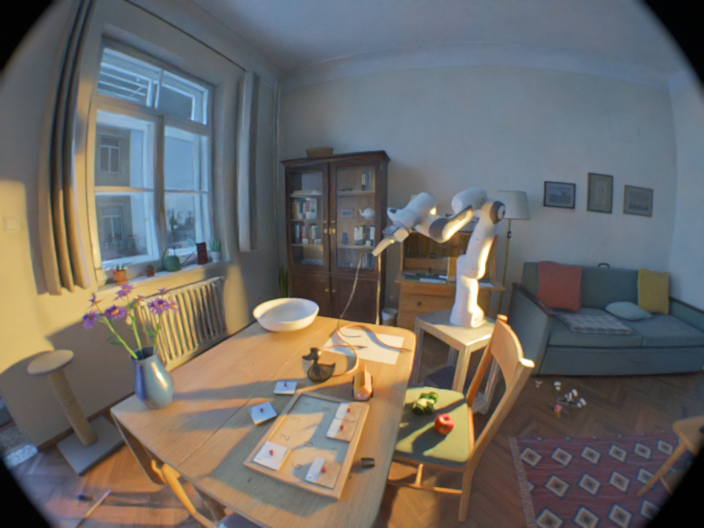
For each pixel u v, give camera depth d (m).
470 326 1.222
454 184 2.364
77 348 1.018
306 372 0.760
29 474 0.498
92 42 0.798
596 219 1.901
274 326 0.965
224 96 2.004
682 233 1.404
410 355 0.860
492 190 2.246
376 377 0.736
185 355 1.729
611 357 1.328
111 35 0.943
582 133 1.784
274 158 2.819
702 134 0.957
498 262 2.356
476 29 1.623
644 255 1.730
